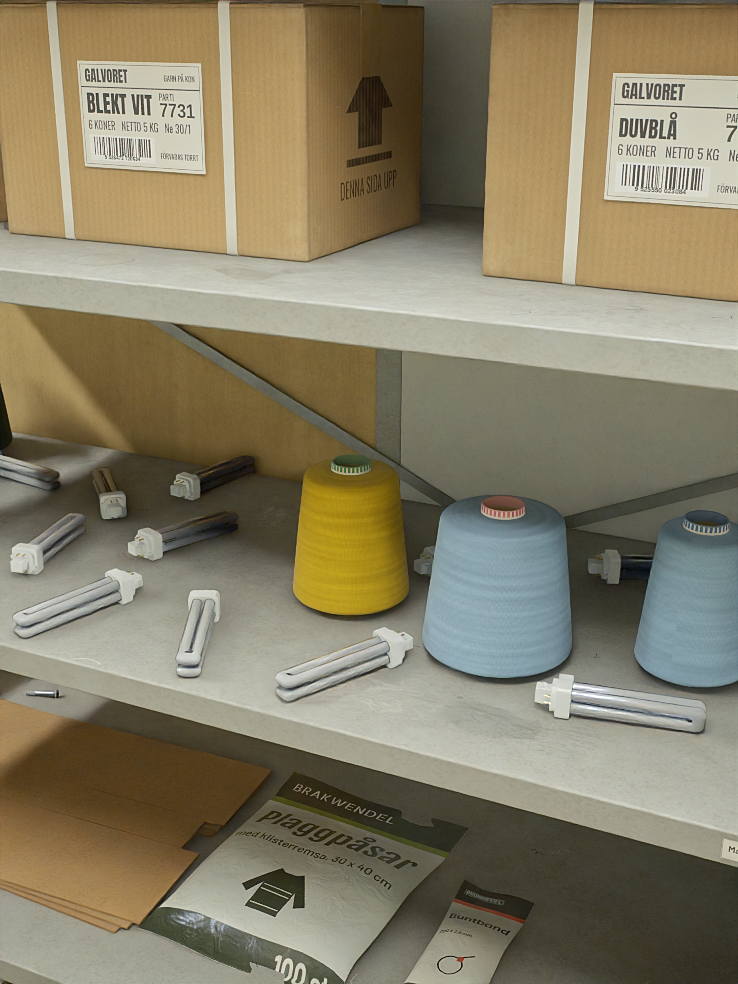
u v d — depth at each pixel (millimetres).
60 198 1323
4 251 1267
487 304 1045
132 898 1634
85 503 1747
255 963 1540
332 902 1590
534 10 1057
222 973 1524
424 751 1162
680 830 1070
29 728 2022
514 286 1116
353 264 1211
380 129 1314
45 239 1336
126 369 1920
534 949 1566
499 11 1071
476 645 1261
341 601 1392
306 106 1164
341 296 1072
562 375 1620
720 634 1235
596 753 1160
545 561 1245
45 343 1971
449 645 1279
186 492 1751
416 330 1021
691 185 1040
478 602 1249
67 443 1991
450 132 1577
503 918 1615
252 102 1186
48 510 1722
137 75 1230
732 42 992
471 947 1540
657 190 1055
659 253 1072
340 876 1634
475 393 1681
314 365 1774
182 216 1263
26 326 1976
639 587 1499
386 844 1748
